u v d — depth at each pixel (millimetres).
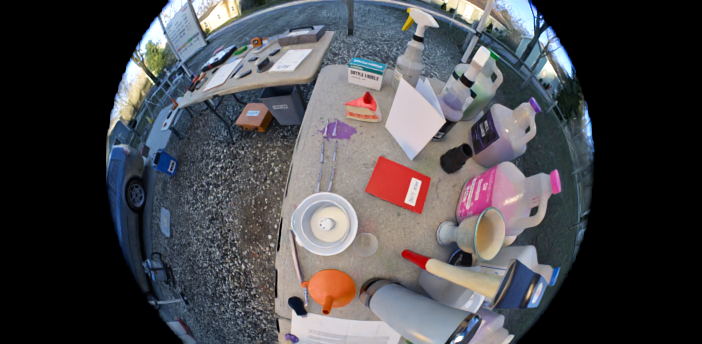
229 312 609
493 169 246
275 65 552
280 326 209
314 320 229
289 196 351
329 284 249
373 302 200
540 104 2353
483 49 151
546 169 1201
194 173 1130
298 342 187
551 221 781
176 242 786
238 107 1453
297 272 273
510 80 2303
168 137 1351
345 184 364
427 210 339
